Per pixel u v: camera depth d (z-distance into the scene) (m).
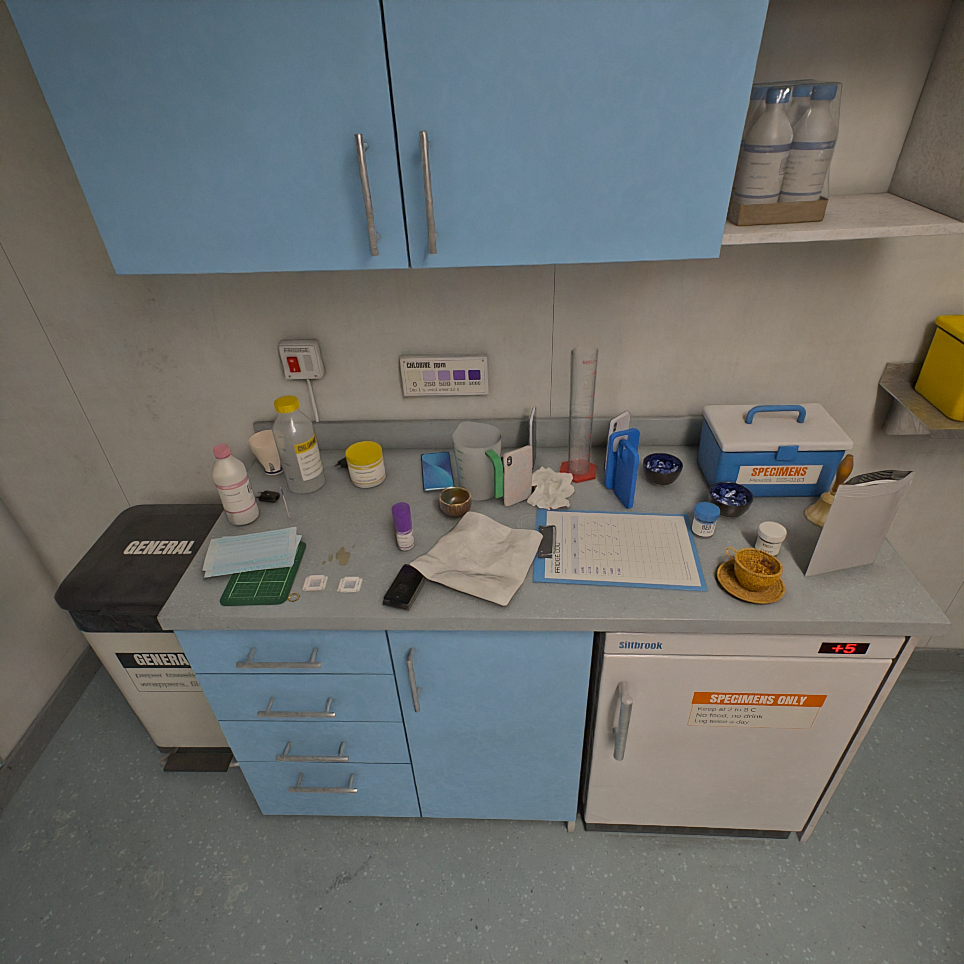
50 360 1.532
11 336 1.499
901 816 1.680
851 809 1.698
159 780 1.846
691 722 1.319
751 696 1.257
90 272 1.397
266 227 1.000
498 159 0.927
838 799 1.720
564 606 1.142
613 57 0.850
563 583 1.189
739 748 1.367
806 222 1.085
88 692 2.112
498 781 1.497
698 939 1.472
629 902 1.537
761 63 1.119
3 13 1.132
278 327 1.452
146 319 1.456
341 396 1.552
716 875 1.578
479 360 1.452
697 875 1.579
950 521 1.698
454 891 1.571
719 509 1.255
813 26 1.087
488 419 1.564
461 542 1.271
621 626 1.125
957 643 1.978
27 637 1.893
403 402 1.555
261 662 1.207
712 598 1.144
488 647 1.207
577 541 1.282
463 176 0.943
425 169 0.900
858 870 1.579
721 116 0.884
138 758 1.906
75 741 1.965
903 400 1.391
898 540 1.745
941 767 1.784
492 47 0.849
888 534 1.734
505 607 1.147
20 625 1.868
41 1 0.847
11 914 1.587
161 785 1.833
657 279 1.347
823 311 1.374
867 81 1.129
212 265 1.041
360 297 1.400
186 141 0.934
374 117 0.903
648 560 1.227
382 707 1.340
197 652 1.255
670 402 1.521
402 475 1.515
